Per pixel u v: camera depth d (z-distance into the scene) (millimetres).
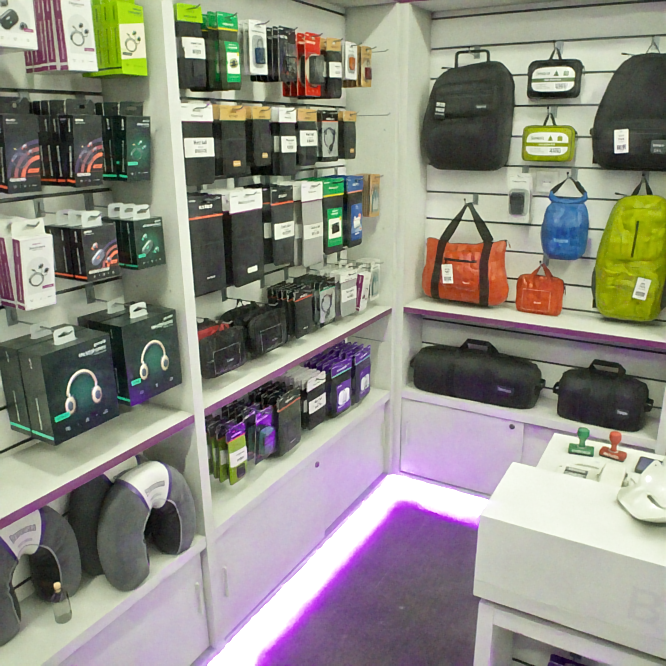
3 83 1302
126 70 1340
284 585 2220
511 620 1139
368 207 2474
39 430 1310
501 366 2577
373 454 2794
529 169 2480
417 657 2017
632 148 2143
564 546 1035
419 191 2655
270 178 2164
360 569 2441
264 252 1956
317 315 2280
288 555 2225
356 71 2223
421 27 2441
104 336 1368
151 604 1662
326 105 2422
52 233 1352
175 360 1592
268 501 2058
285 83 2019
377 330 2738
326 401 2452
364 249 2661
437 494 2928
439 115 2443
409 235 2631
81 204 1519
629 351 2475
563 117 2364
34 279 1236
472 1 2292
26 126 1159
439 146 2494
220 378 1906
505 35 2386
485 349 2783
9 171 1154
